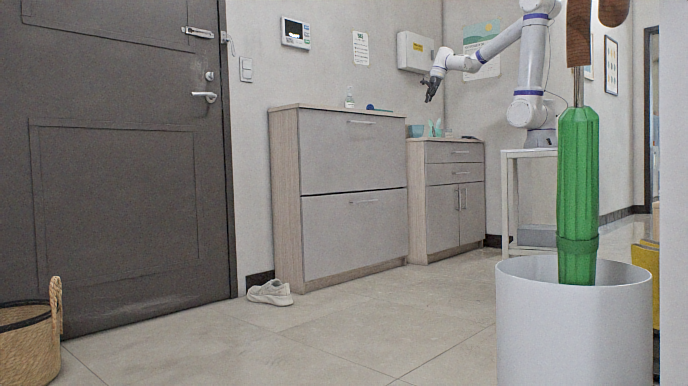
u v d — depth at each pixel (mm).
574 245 544
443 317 1898
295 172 2297
